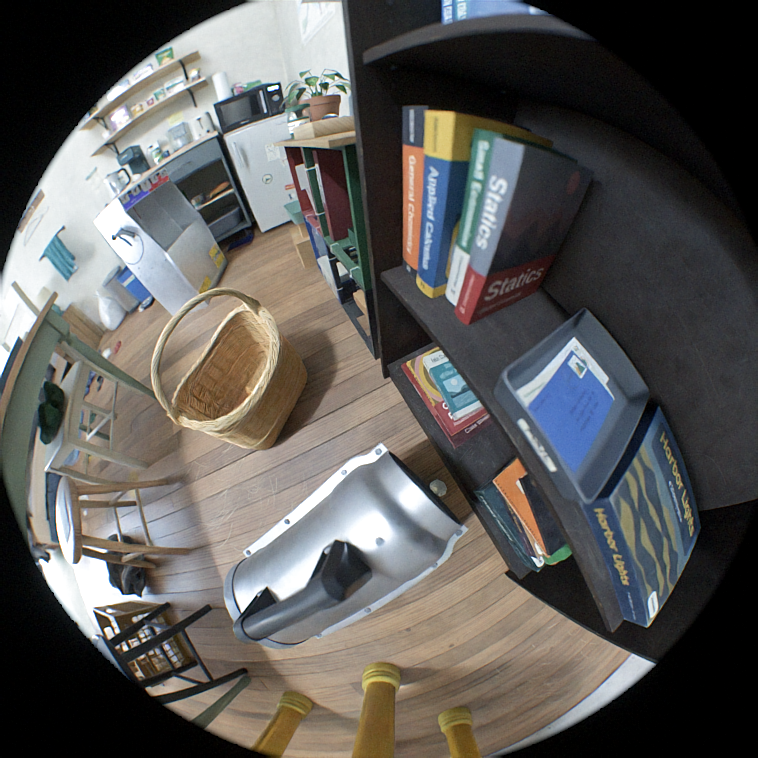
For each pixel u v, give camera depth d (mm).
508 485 405
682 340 133
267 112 671
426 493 431
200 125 527
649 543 98
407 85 124
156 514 528
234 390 741
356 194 310
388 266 384
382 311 483
